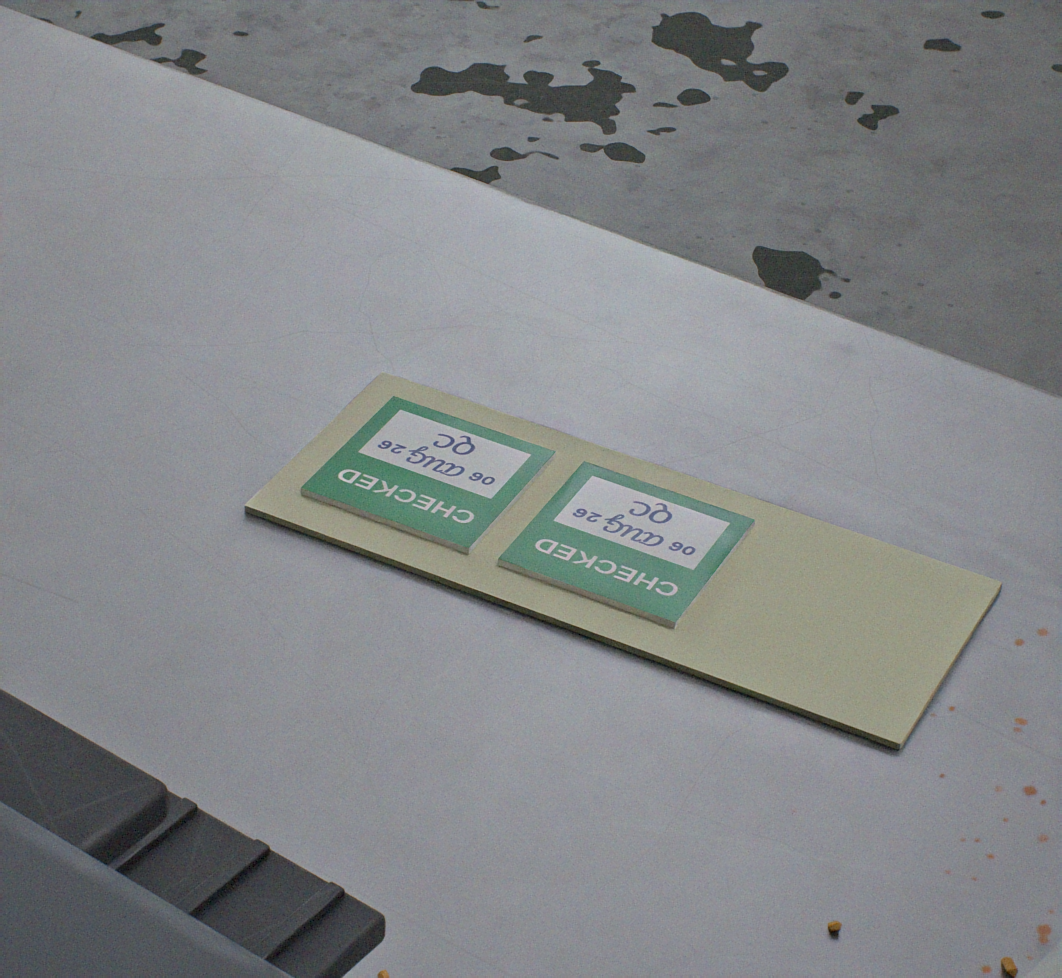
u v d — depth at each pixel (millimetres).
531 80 2361
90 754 275
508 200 535
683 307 509
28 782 271
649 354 496
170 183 533
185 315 497
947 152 2305
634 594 438
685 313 507
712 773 410
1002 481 472
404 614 435
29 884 255
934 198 2244
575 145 2278
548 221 530
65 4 2423
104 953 248
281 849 392
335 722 414
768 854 397
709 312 508
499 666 426
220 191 532
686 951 381
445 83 2348
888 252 2174
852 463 474
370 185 536
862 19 2486
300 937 293
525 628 434
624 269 518
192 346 490
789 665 428
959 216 2224
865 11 2499
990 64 2433
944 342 2078
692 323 505
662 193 2225
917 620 439
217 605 434
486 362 491
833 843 400
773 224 2198
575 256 520
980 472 473
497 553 446
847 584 445
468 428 470
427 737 412
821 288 2127
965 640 435
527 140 2280
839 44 2445
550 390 485
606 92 2352
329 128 553
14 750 275
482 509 453
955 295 2131
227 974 247
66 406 473
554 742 413
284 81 2335
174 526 449
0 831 260
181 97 559
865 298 2120
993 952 384
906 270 2155
